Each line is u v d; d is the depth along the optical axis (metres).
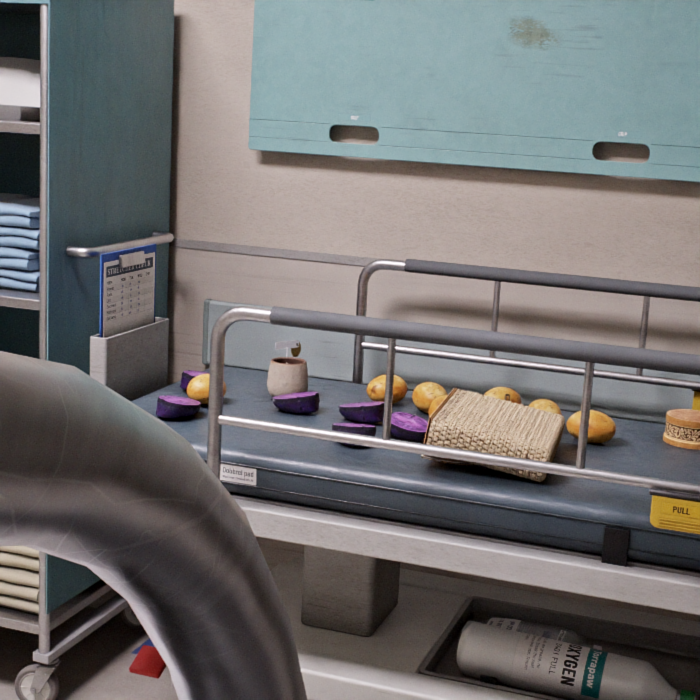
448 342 1.981
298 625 2.492
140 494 0.159
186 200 3.050
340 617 2.464
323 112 2.851
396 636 2.466
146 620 0.198
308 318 2.053
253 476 2.221
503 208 2.792
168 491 0.166
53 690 2.757
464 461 2.196
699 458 2.341
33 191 3.124
